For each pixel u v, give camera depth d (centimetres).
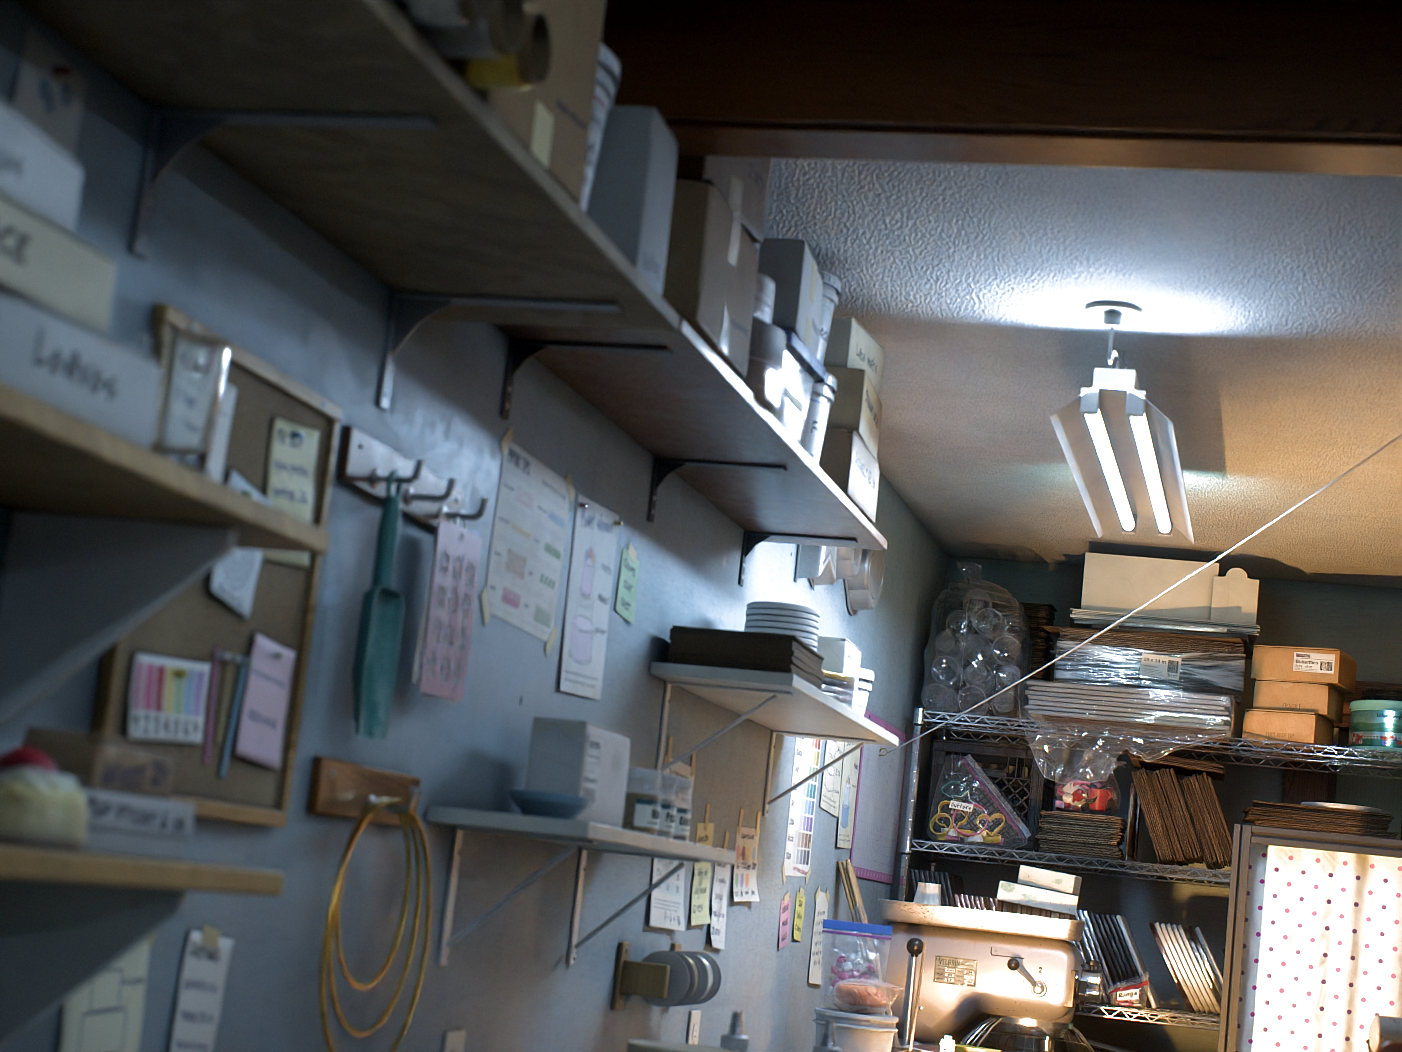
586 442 336.5
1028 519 614.9
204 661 220.9
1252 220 345.7
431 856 286.6
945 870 675.4
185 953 222.8
